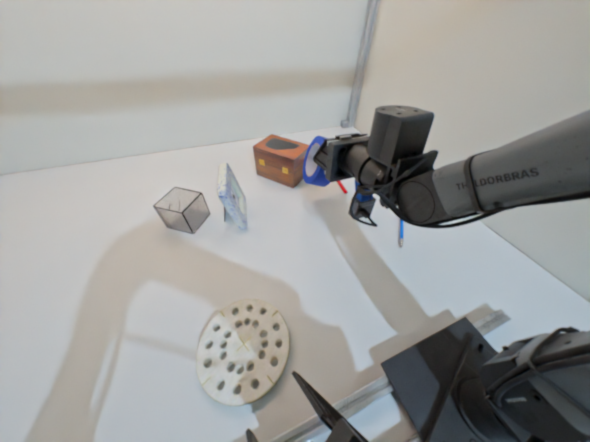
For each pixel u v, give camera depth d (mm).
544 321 395
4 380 311
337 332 370
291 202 609
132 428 280
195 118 755
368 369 334
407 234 536
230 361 323
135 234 509
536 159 148
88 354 336
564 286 447
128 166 712
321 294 418
